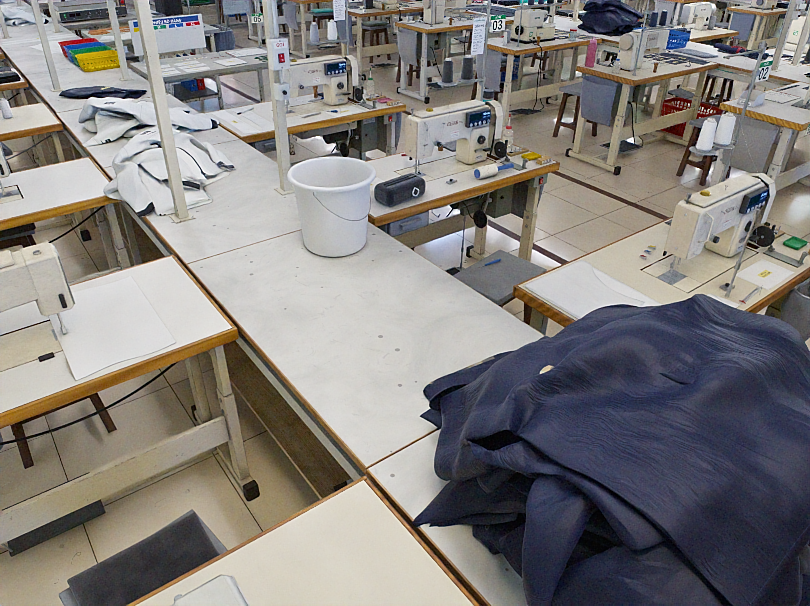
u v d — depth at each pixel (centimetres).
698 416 94.8
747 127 378.4
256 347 171.9
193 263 208.6
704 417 94.6
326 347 170.7
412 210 249.9
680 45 561.0
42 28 377.0
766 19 874.6
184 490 220.1
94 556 196.7
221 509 213.6
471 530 121.5
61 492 175.7
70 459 230.9
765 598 80.5
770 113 377.6
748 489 85.8
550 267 359.2
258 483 223.6
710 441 91.2
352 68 363.7
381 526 122.0
